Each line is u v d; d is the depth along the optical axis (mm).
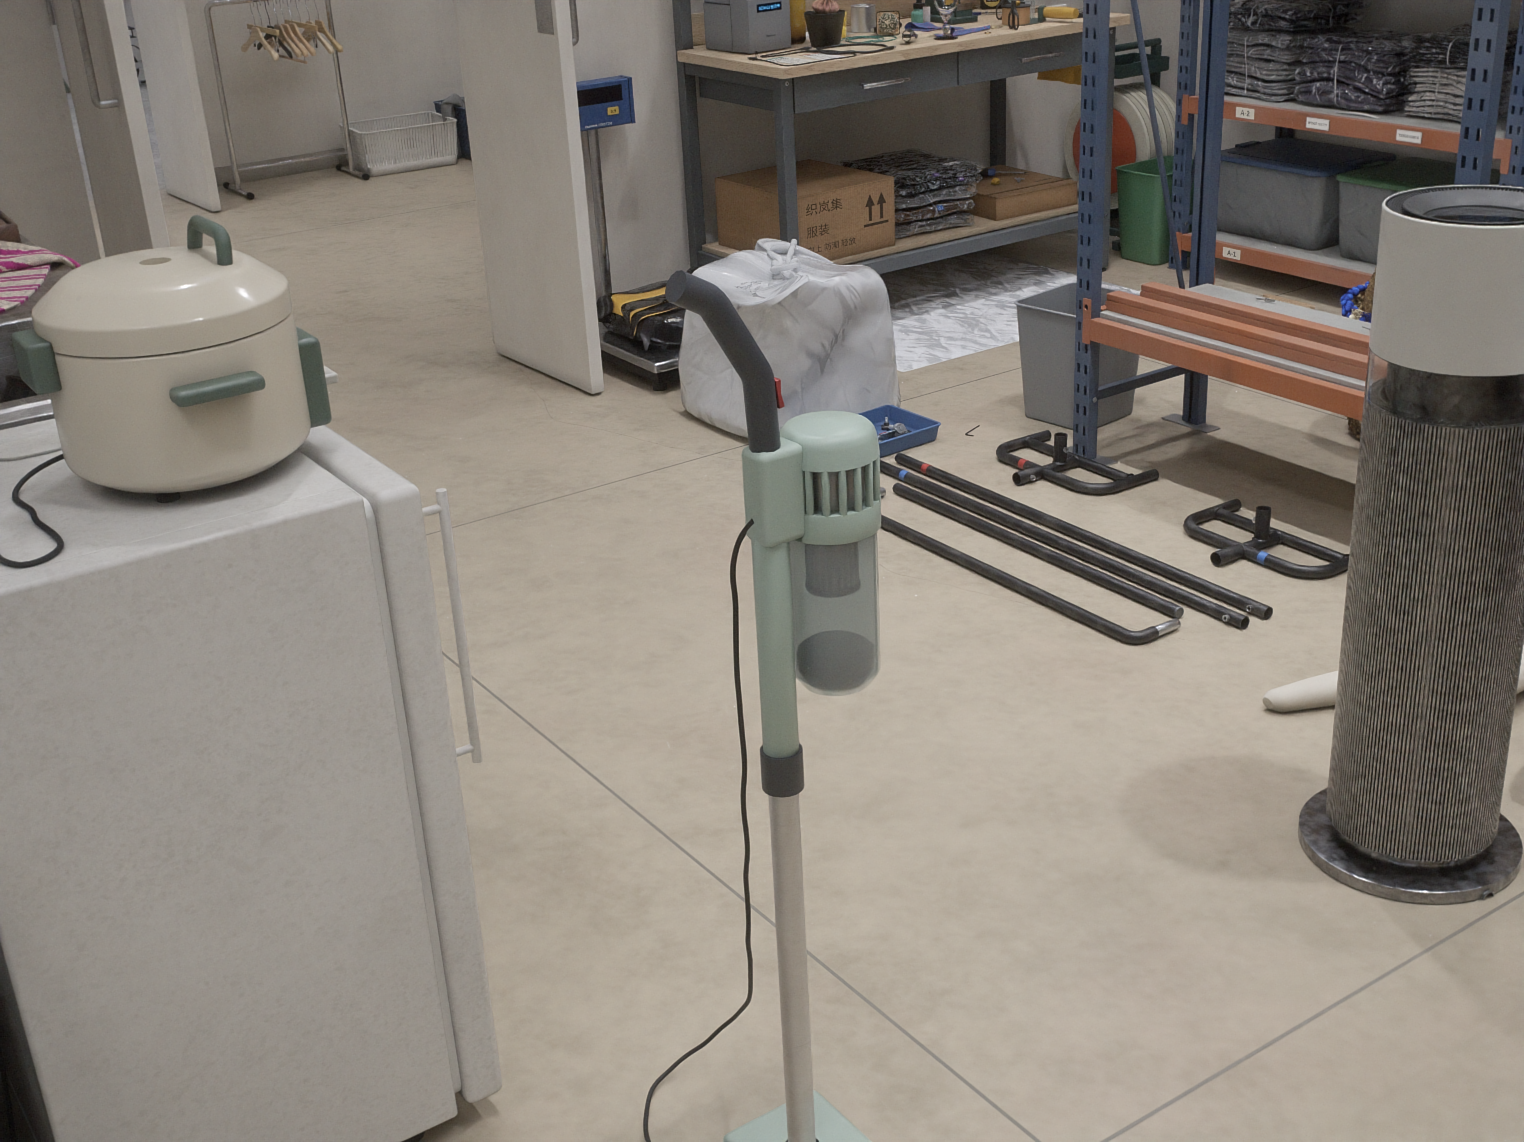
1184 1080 2185
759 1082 2219
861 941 2477
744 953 2465
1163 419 4385
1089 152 3860
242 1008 1915
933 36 5124
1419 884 2500
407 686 1909
